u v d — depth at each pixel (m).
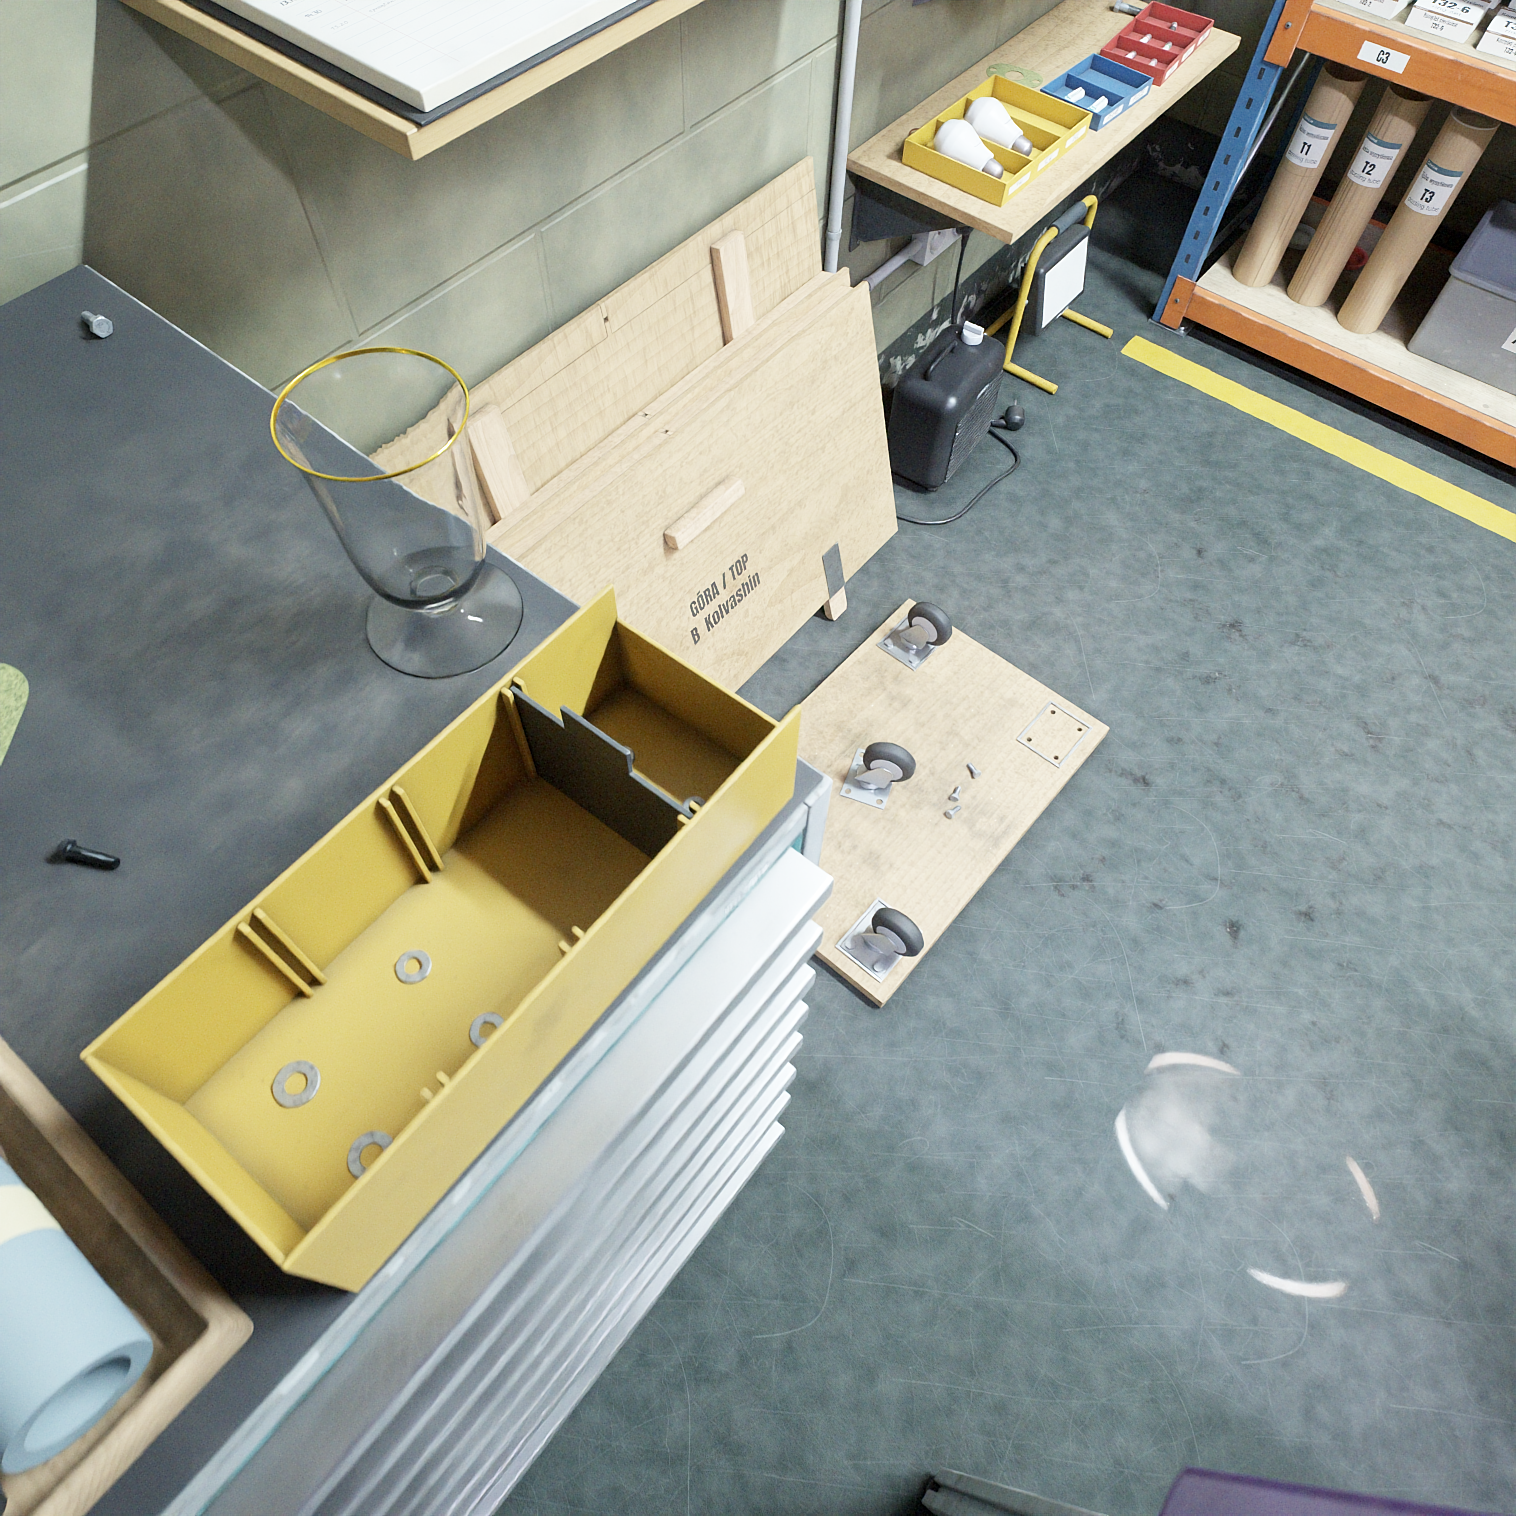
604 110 1.144
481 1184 0.477
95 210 0.801
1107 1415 1.231
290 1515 0.424
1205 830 1.637
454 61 0.635
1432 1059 1.458
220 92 0.825
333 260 0.984
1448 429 2.043
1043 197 1.509
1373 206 1.986
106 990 0.503
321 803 0.558
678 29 1.164
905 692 1.732
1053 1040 1.460
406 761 0.572
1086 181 2.369
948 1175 1.365
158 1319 0.427
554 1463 1.195
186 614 0.621
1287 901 1.577
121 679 0.596
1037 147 1.567
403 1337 0.457
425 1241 0.458
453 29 0.655
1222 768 1.696
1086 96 1.651
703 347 1.459
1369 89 2.199
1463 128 1.790
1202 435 2.101
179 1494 0.404
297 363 1.015
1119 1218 1.343
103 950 0.513
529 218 1.144
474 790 0.530
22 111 0.731
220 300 0.919
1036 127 1.548
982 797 1.632
